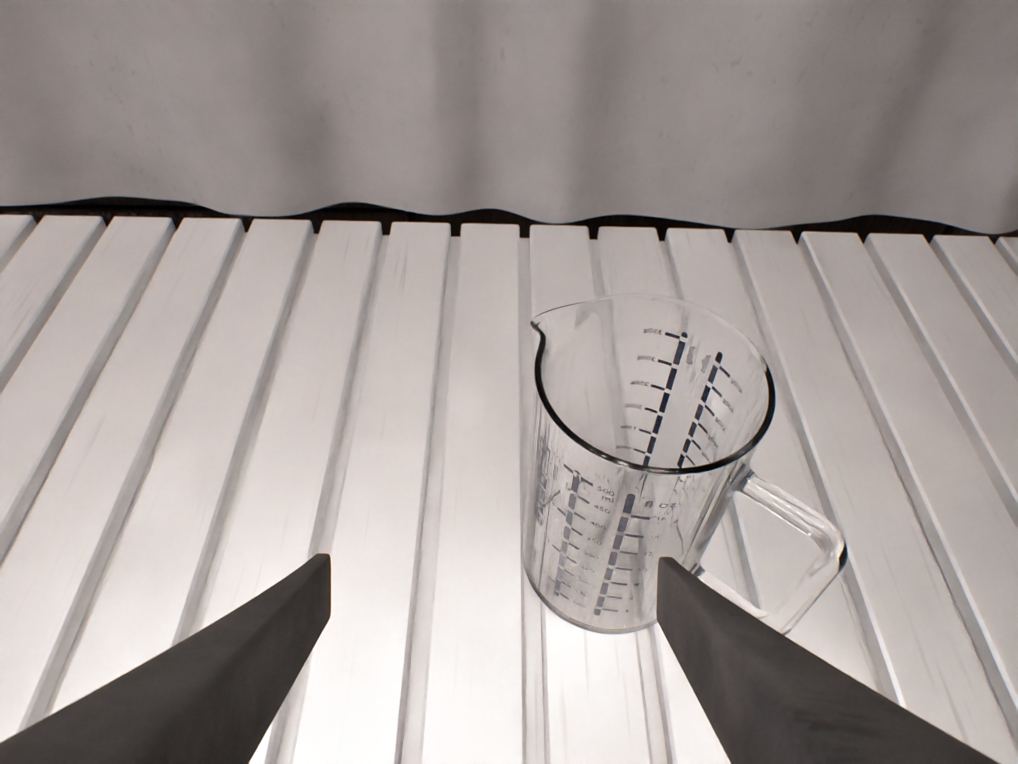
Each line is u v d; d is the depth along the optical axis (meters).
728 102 0.441
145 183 0.499
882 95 0.442
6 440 0.362
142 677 0.098
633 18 0.406
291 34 0.416
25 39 0.422
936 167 0.491
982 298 0.463
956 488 0.361
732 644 0.116
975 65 0.437
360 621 0.304
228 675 0.104
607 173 0.484
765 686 0.102
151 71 0.431
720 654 0.120
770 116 0.442
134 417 0.375
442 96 0.439
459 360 0.410
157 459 0.357
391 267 0.465
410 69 0.426
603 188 0.493
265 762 0.266
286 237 0.483
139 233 0.481
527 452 0.382
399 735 0.275
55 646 0.293
